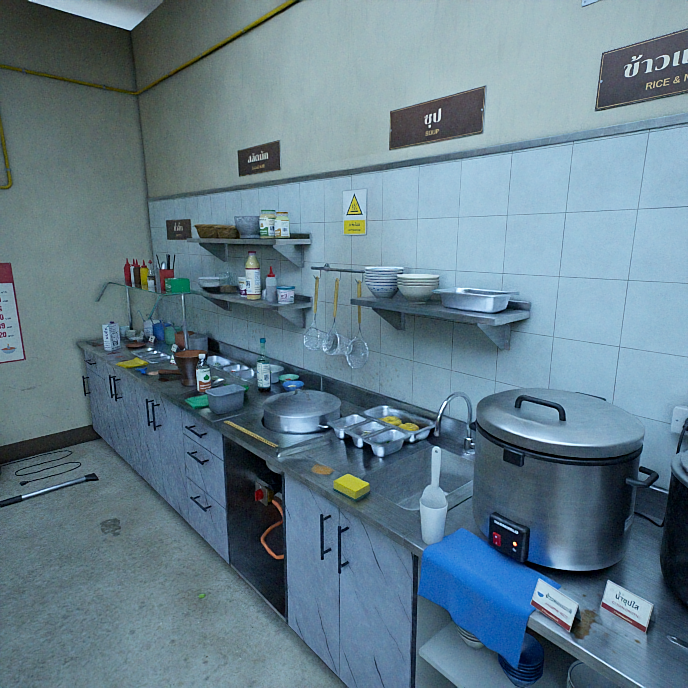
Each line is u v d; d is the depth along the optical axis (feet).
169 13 10.832
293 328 9.022
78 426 13.106
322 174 7.767
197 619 7.180
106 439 12.443
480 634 3.895
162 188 12.537
